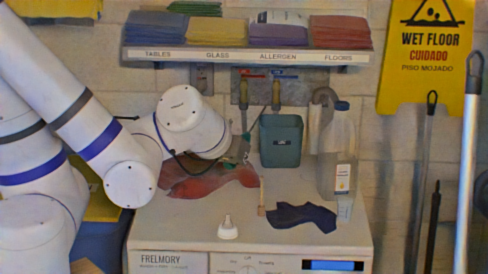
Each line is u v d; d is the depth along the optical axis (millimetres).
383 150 2469
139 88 2423
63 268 1611
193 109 1609
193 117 1606
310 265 1963
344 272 1968
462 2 2223
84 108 1499
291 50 2043
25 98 1492
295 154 2314
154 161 1576
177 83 2412
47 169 1682
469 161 1329
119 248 2333
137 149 1551
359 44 2061
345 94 2404
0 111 1626
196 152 1734
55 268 1587
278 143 2296
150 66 2395
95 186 2269
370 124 2438
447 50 2283
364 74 2377
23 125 1650
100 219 2112
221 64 2383
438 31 2261
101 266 2207
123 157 1526
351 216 2082
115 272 2260
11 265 1547
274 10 2305
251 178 2227
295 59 2051
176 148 1675
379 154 2475
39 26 2360
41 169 1674
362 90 2397
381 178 2507
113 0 2321
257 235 1990
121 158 1524
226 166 1895
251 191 2205
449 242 2585
